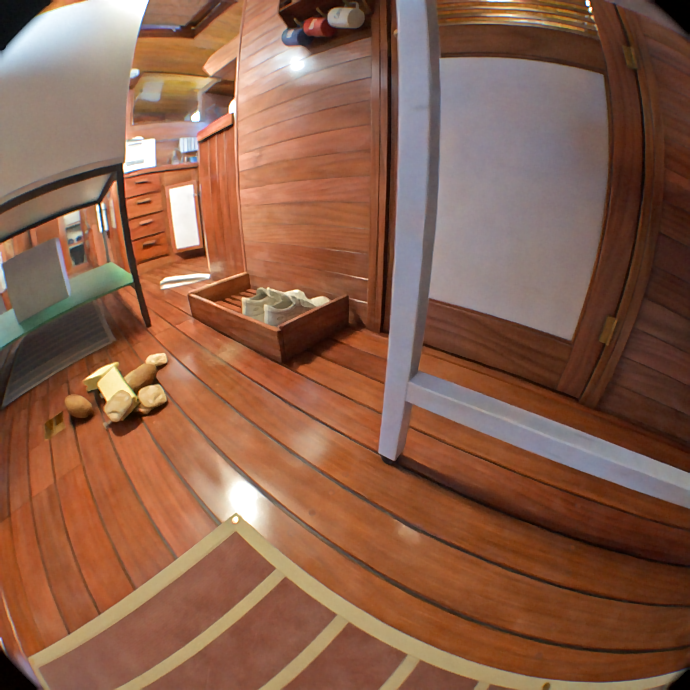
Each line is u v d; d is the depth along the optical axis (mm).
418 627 266
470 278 760
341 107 702
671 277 372
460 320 826
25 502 284
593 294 546
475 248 712
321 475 518
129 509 388
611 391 590
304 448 576
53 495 342
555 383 706
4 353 865
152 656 160
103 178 812
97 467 451
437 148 271
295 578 335
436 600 302
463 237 718
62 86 270
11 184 320
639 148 294
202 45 1099
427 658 217
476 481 492
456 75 482
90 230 2198
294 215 1028
